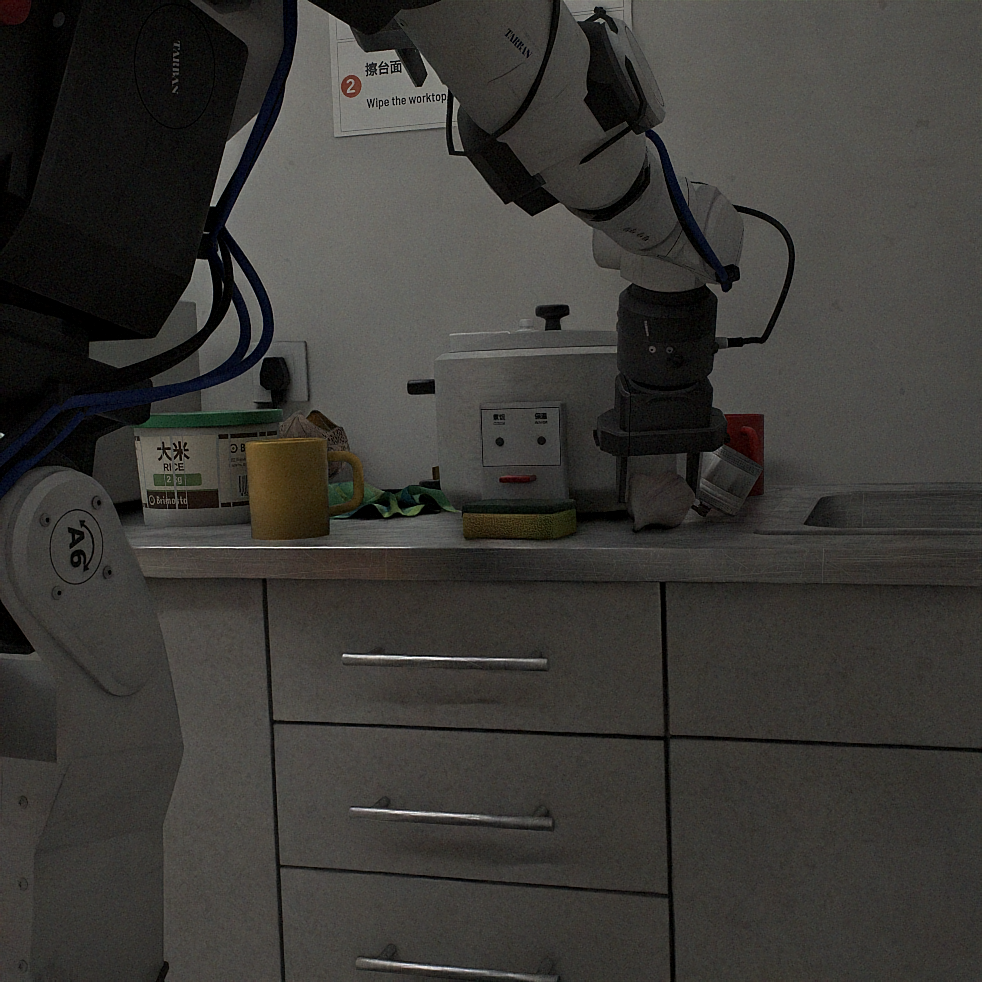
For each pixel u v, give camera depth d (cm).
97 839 78.9
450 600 126.3
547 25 81.5
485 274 182.9
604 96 86.7
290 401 192.1
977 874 114.8
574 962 125.9
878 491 159.0
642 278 117.6
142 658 77.1
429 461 187.6
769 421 173.8
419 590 127.1
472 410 140.9
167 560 130.0
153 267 76.0
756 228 172.1
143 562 130.8
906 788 115.8
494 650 125.5
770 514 135.9
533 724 125.0
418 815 124.4
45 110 68.0
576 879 125.2
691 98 173.0
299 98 188.4
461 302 184.3
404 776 129.2
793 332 172.0
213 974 137.2
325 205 188.7
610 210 98.5
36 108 68.1
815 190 169.7
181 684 135.4
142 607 77.1
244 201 192.2
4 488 69.4
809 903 119.1
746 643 118.7
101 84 70.0
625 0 174.1
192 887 137.0
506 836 126.8
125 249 73.8
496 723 126.1
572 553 118.4
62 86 67.8
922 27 164.4
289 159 189.6
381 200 186.3
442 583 126.4
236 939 136.1
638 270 117.4
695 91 172.8
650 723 121.8
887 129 166.6
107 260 73.2
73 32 68.0
